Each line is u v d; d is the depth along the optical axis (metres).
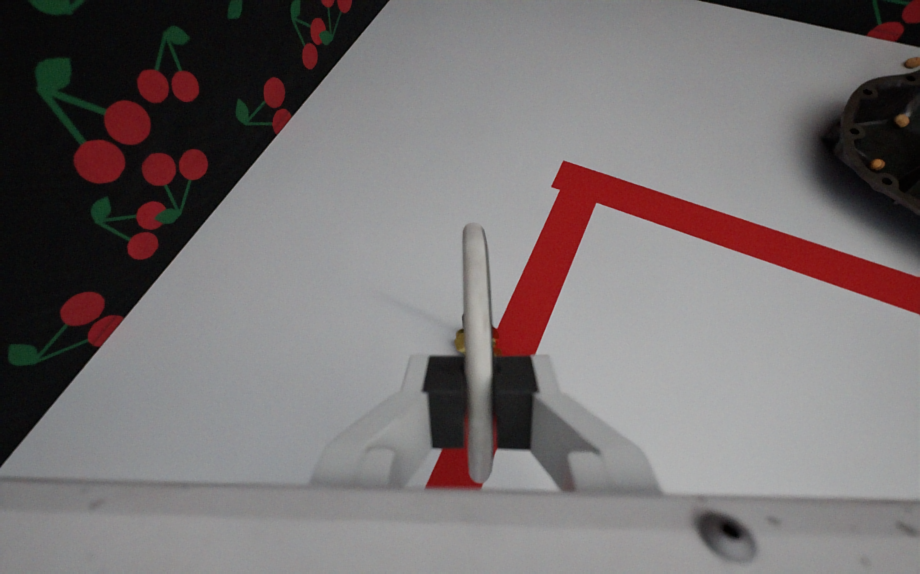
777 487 0.276
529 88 0.449
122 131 0.295
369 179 0.405
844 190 0.374
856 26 0.457
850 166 0.347
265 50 0.382
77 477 0.299
